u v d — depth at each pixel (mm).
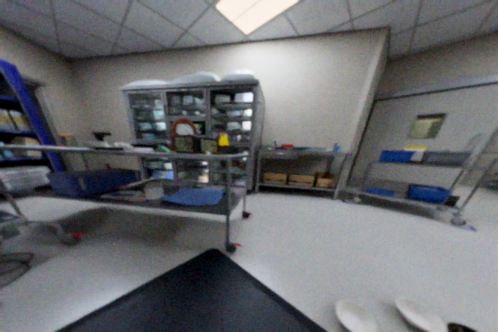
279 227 1360
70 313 605
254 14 1744
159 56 2495
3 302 637
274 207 1847
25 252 932
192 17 1816
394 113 2534
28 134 1978
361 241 1188
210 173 2301
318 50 2062
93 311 613
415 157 2500
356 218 1616
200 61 2400
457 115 2130
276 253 1010
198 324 576
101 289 711
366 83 2079
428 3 1545
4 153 1655
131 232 1192
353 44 1969
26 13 1848
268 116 2493
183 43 2270
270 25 1888
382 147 2740
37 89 2491
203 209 900
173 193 1196
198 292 705
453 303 707
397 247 1127
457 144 2191
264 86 2347
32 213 1450
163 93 2000
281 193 2487
